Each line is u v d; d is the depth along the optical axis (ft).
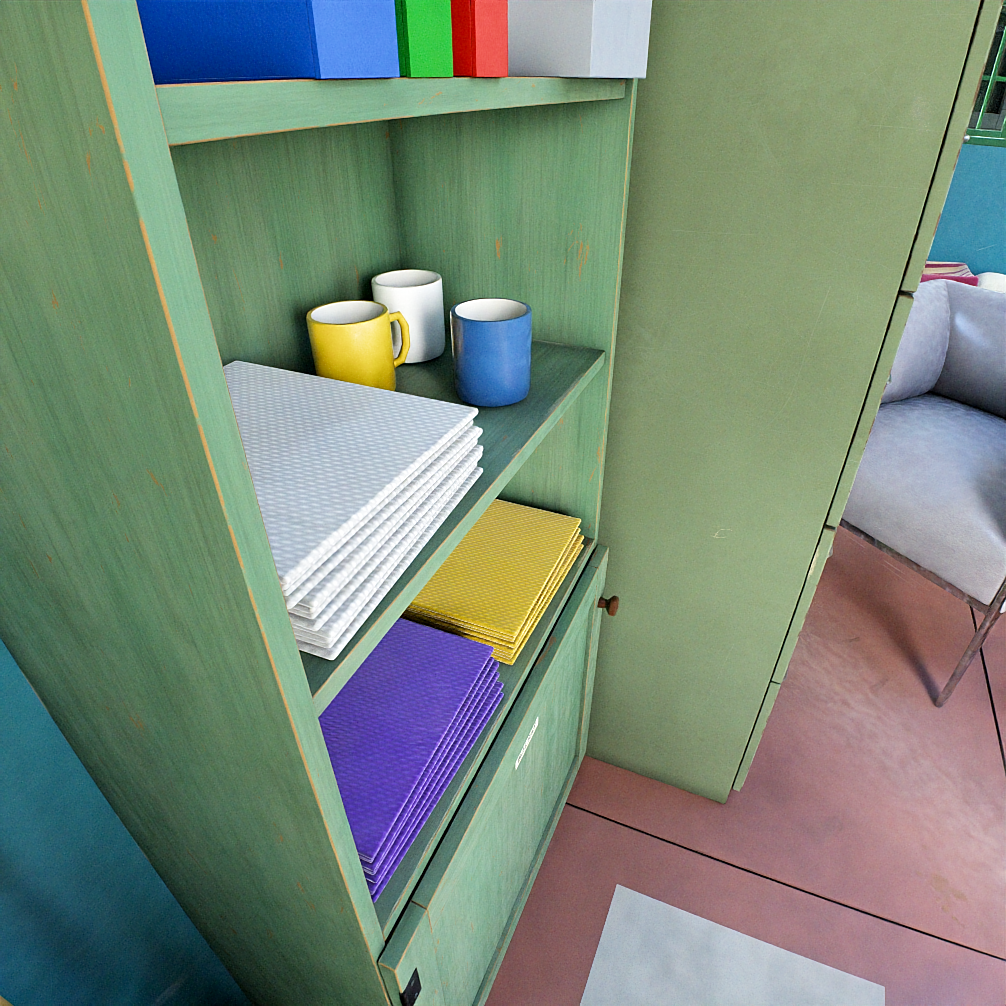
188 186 1.717
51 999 1.874
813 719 4.581
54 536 1.082
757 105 2.087
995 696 4.702
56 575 1.167
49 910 1.816
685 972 3.256
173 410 0.759
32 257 0.720
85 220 0.654
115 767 1.685
